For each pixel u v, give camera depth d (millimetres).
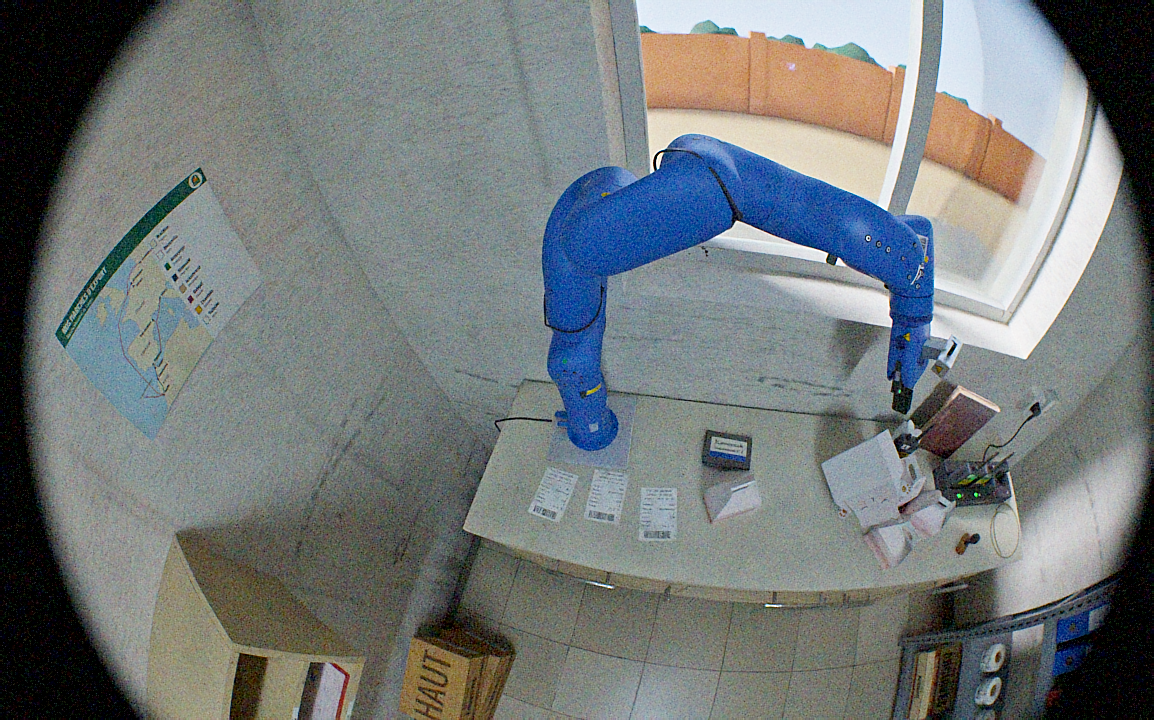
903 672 679
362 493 831
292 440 605
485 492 772
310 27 268
